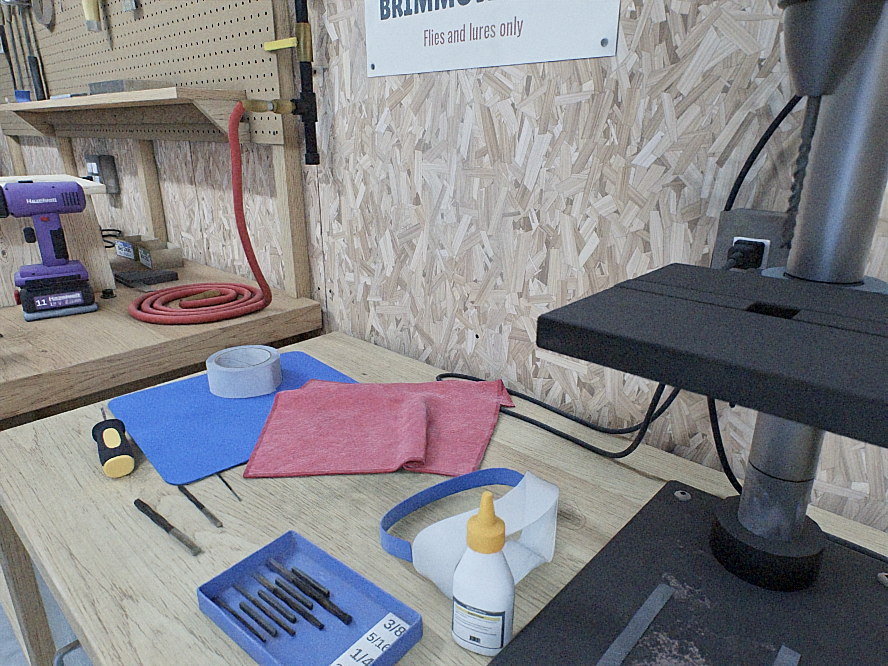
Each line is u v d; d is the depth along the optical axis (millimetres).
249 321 1088
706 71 622
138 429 787
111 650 459
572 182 762
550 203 793
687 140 652
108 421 751
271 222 1293
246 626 473
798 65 292
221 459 715
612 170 721
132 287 1303
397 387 891
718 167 637
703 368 269
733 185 615
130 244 1563
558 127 757
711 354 270
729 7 594
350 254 1125
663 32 642
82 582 528
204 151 1424
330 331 1237
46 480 680
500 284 887
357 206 1075
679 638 427
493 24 785
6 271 1154
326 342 1117
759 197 617
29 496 651
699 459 734
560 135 758
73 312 1114
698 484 672
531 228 824
